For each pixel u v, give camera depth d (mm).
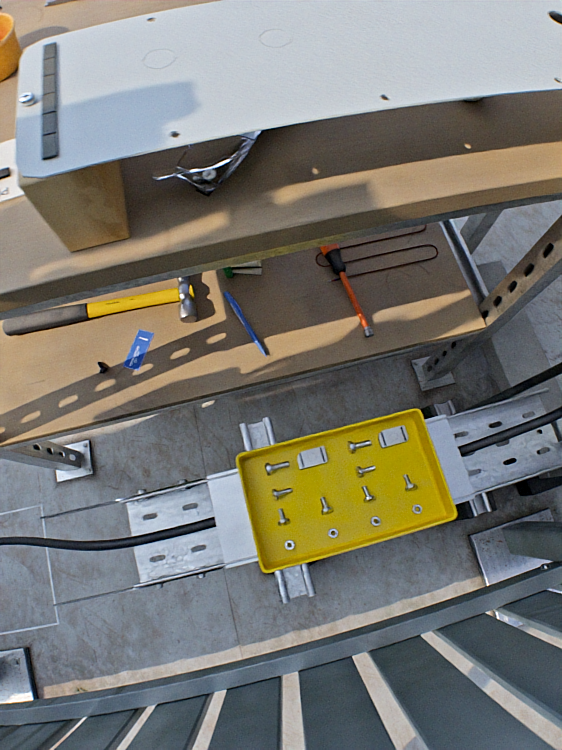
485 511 888
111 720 611
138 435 1012
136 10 382
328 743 427
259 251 319
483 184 313
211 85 247
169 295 725
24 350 715
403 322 736
